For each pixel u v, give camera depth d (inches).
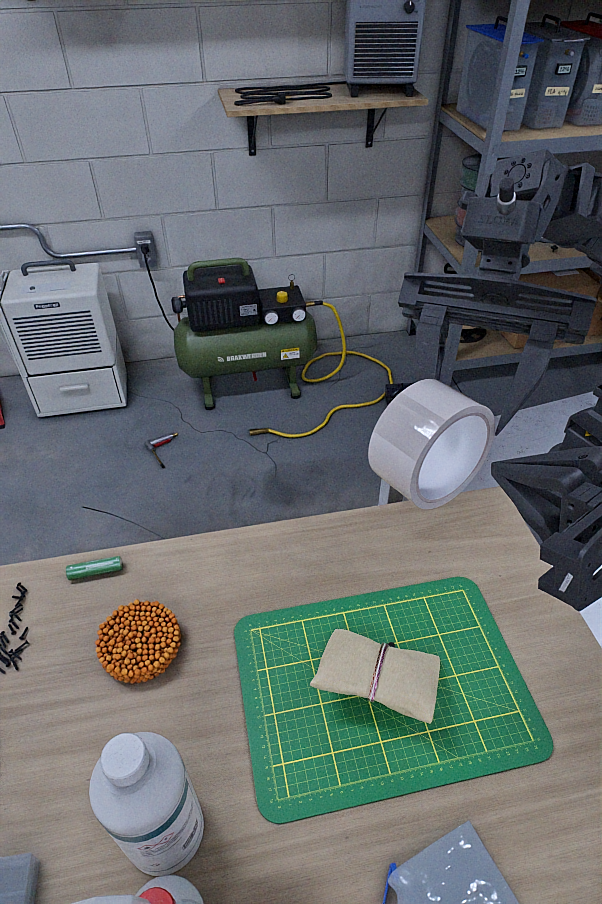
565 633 27.21
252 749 23.53
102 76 72.83
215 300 80.52
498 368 99.20
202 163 81.84
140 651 25.55
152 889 15.91
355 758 23.29
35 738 23.94
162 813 17.11
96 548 72.70
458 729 24.07
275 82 77.00
